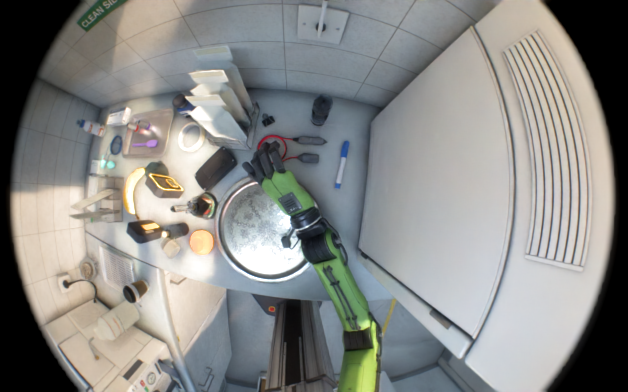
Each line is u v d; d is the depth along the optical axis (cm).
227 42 26.9
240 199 46.9
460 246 15.2
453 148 17.6
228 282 46.5
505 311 7.2
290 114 48.2
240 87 35.5
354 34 24.2
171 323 45.9
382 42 24.6
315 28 23.3
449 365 130.9
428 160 22.8
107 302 39.5
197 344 65.7
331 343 140.5
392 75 34.0
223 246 45.8
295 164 48.3
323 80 41.5
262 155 32.7
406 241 26.3
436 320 15.3
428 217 21.8
